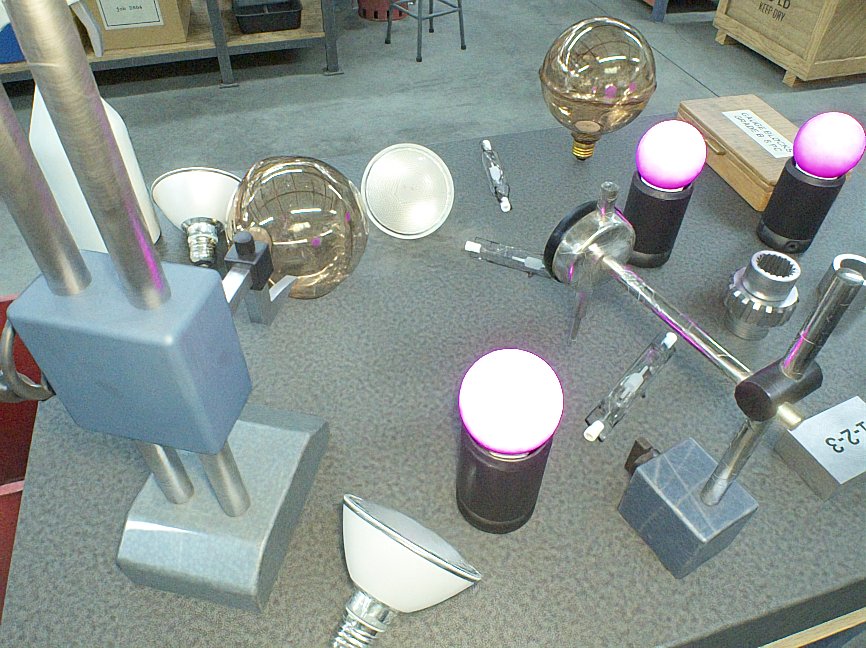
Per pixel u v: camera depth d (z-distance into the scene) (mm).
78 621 379
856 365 533
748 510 377
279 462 408
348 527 357
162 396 274
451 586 344
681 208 573
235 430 426
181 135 2594
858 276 255
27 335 263
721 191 721
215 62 3114
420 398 505
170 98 2833
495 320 568
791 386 292
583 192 715
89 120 200
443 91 2897
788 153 702
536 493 405
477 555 413
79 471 453
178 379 262
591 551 415
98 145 206
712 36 3441
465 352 540
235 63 3105
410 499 441
